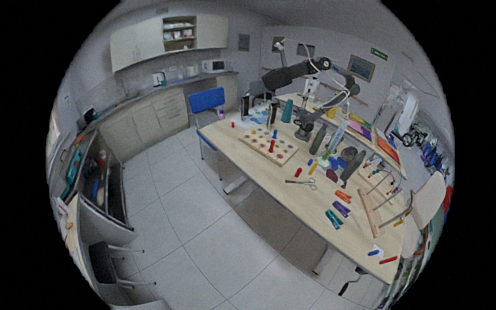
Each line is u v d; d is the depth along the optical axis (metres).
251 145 0.607
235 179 1.361
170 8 0.670
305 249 0.850
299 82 2.363
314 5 0.795
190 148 1.676
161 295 0.420
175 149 1.646
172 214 0.999
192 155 1.580
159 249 0.733
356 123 0.832
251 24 1.799
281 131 0.755
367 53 0.982
